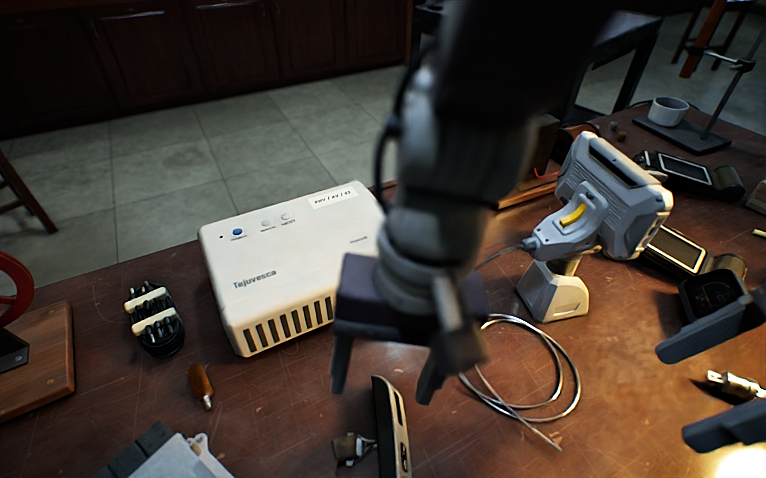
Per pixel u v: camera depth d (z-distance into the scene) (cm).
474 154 20.2
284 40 330.3
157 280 68.6
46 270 192.0
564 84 15.5
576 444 49.1
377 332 30.4
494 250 74.5
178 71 306.9
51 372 53.3
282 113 319.9
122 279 68.7
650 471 46.9
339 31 347.4
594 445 49.0
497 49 14.5
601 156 50.5
